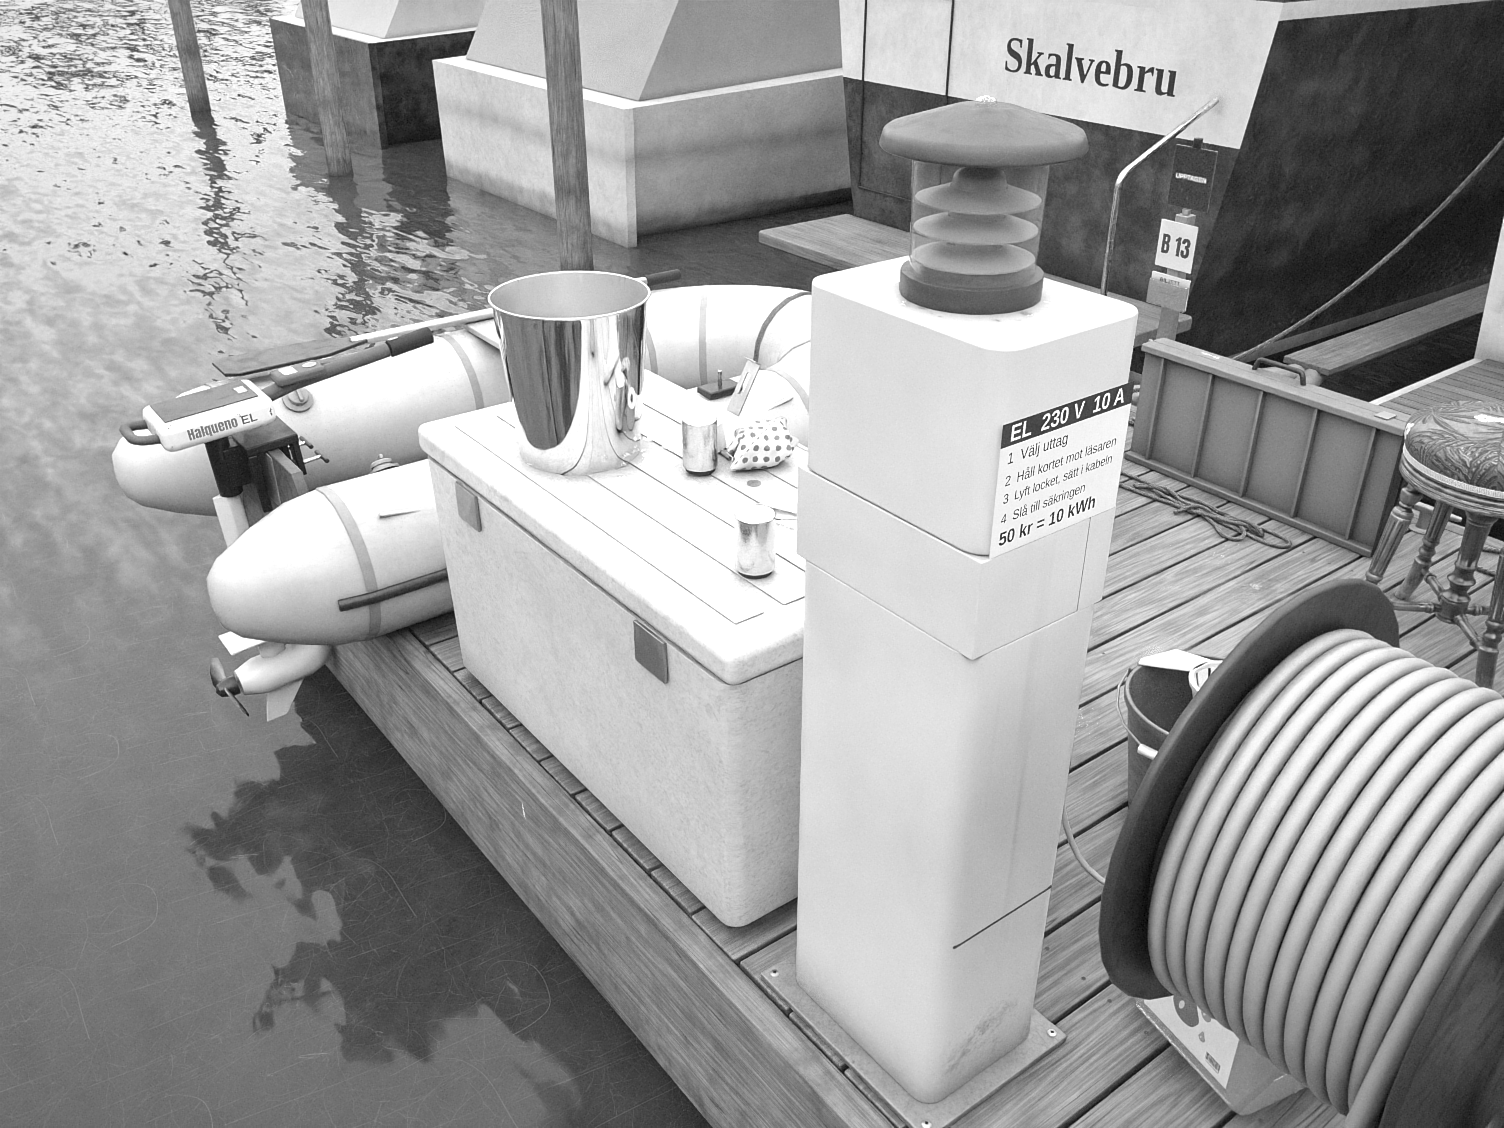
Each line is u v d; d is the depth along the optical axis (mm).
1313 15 4293
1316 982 992
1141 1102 1733
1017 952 1684
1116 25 4691
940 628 1380
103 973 2517
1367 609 1190
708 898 1990
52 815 2932
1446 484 2428
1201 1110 1723
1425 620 2844
